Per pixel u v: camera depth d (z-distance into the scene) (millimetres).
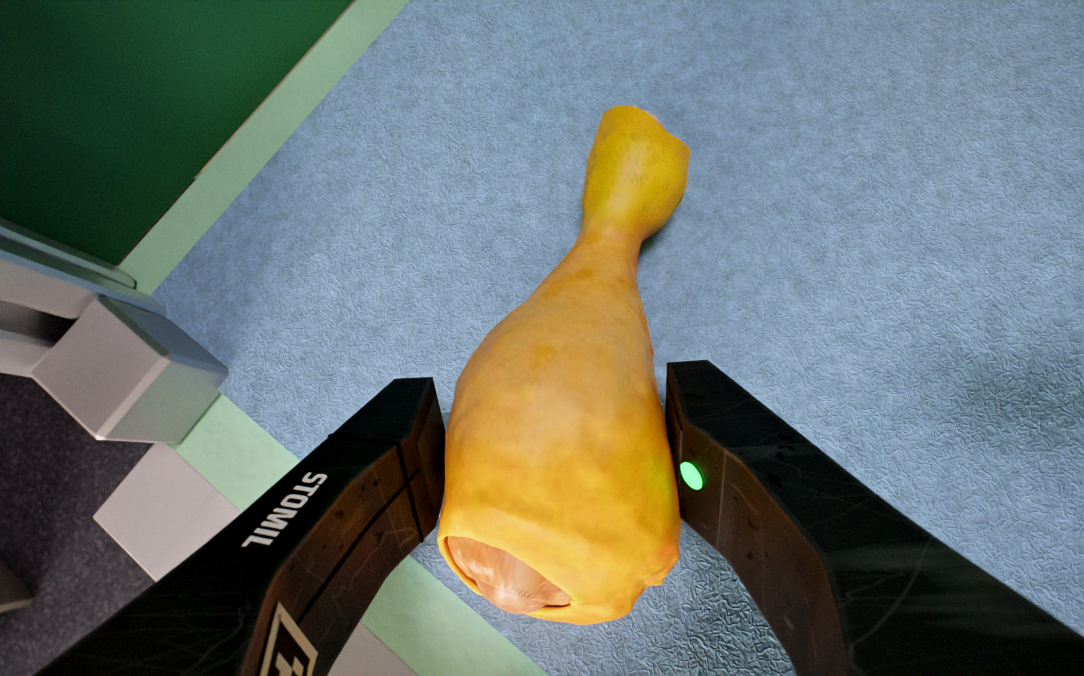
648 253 153
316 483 90
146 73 148
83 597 864
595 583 102
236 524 83
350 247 162
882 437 135
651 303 149
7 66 123
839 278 146
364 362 153
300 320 158
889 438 135
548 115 166
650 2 173
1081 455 130
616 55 169
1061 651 57
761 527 84
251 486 151
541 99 168
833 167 153
